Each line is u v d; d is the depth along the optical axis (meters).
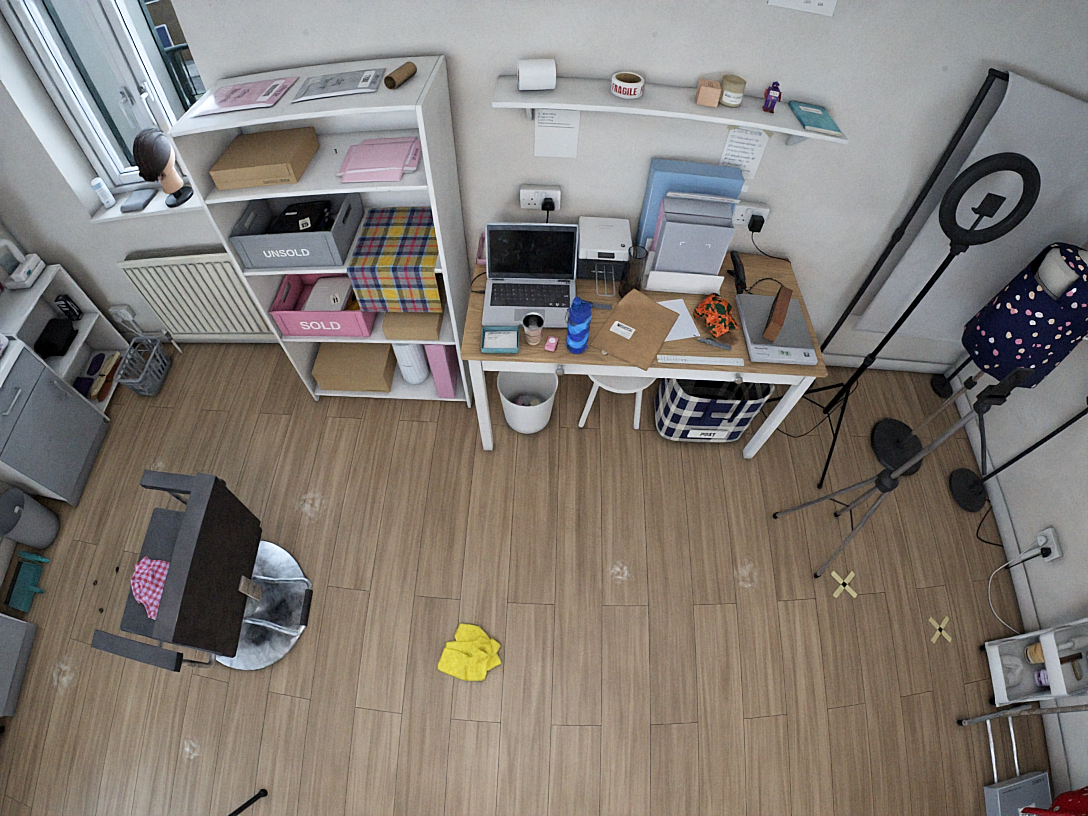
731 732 1.687
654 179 1.617
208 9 1.169
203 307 2.259
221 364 2.568
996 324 1.469
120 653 1.179
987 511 2.143
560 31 1.303
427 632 1.898
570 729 1.710
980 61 1.153
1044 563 1.763
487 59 1.387
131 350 2.523
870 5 1.103
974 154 1.299
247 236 1.559
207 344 2.643
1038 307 1.296
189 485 1.485
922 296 1.522
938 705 1.668
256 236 1.559
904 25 1.127
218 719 1.646
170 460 2.251
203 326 2.403
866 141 1.496
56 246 1.961
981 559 2.009
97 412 2.203
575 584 2.015
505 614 1.946
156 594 1.443
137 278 2.072
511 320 1.757
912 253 1.710
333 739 1.652
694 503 2.202
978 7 1.017
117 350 2.524
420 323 1.970
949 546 2.055
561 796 1.574
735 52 1.308
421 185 1.394
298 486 2.210
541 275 1.847
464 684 1.795
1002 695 1.542
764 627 1.905
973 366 2.367
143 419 2.372
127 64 1.414
